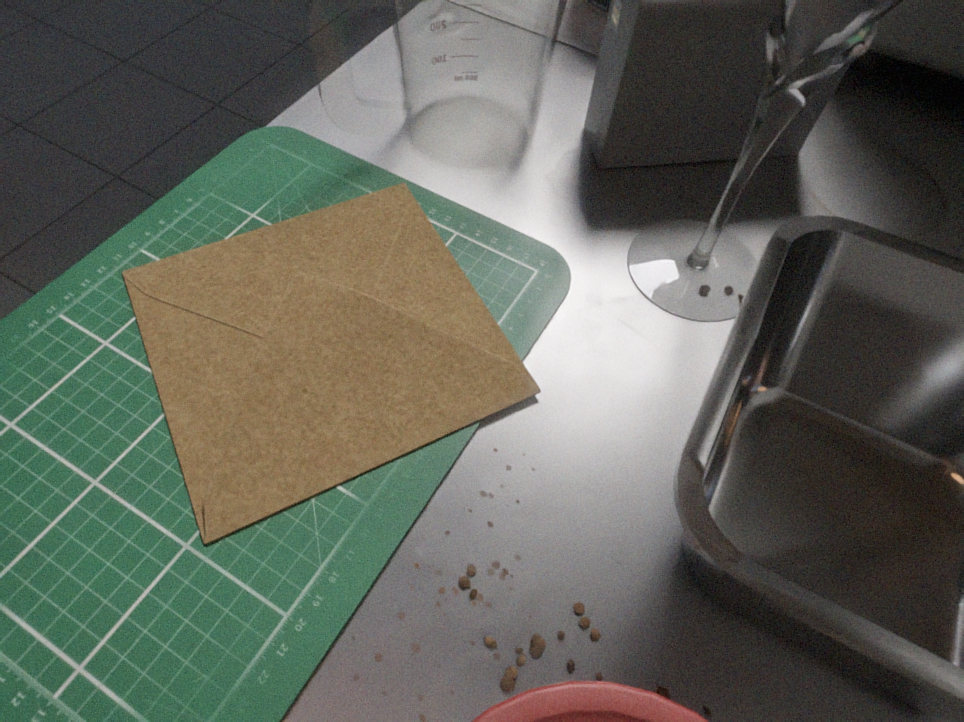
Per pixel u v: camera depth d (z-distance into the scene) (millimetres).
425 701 222
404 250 329
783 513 263
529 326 308
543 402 289
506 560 250
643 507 264
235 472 256
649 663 232
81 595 234
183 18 1845
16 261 1336
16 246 1358
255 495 253
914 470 277
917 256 232
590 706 139
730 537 257
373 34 1847
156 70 1710
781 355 280
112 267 317
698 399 294
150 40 1780
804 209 366
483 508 261
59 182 1466
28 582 235
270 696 218
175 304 304
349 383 278
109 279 313
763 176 380
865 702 228
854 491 270
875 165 389
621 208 360
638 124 353
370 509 255
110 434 268
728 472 272
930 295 237
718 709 225
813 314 263
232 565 241
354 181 358
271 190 351
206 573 239
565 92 417
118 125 1582
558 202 361
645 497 266
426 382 283
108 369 285
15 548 242
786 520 262
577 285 328
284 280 314
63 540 244
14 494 253
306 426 268
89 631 227
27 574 237
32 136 1546
